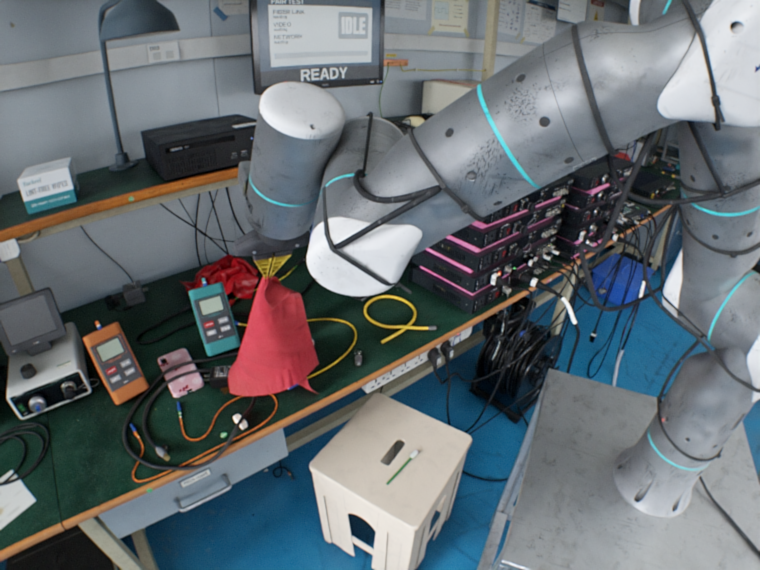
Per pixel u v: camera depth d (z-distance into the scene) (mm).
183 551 1147
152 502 719
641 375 1894
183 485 751
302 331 806
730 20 196
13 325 747
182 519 1245
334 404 1742
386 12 1374
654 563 521
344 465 1001
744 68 209
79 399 802
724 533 546
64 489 614
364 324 1080
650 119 266
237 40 1103
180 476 686
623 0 2299
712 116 241
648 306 2415
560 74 270
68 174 748
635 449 644
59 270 1062
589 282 413
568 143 291
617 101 259
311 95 452
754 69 207
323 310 1127
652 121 268
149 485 652
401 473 985
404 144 363
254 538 1218
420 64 1573
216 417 800
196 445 738
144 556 1013
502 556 560
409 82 1580
